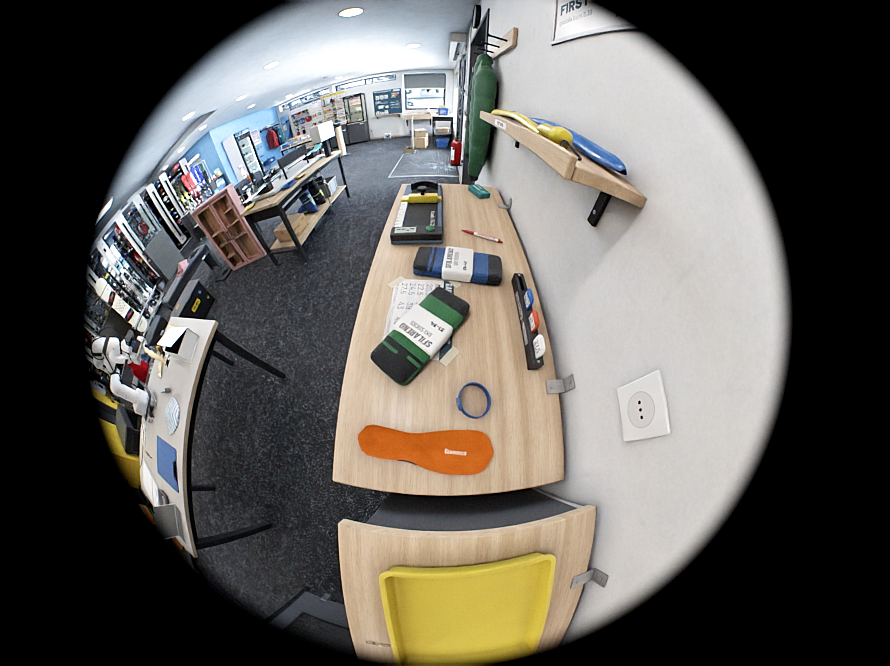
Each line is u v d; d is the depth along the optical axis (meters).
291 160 1.358
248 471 0.818
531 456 0.314
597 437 0.248
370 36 0.813
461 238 0.623
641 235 0.181
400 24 0.624
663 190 0.121
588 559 0.112
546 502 0.264
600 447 0.233
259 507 0.681
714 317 0.080
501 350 0.432
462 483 0.294
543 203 0.469
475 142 0.815
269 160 4.002
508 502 0.306
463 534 0.180
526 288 0.481
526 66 0.300
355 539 0.161
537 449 0.320
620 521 0.120
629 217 0.197
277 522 0.654
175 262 2.050
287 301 1.602
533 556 0.132
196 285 1.304
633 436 0.167
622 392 0.210
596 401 0.274
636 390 0.184
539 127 0.218
